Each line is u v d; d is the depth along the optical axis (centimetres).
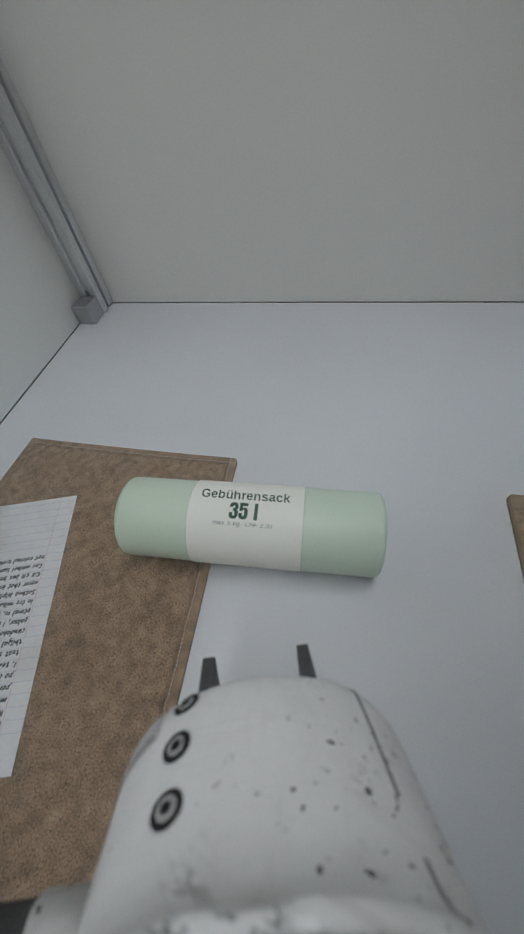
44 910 7.0
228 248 46.1
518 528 27.3
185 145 38.4
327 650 24.7
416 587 26.5
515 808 19.3
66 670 25.4
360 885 5.4
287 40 31.1
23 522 33.2
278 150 37.2
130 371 45.3
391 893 5.3
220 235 45.0
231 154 38.2
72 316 51.9
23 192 42.4
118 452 37.0
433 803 19.8
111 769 21.9
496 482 30.7
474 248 41.0
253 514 24.1
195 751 7.8
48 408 42.9
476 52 29.7
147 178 41.5
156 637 26.0
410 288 45.9
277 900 5.2
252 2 29.8
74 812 20.9
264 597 27.3
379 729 8.7
